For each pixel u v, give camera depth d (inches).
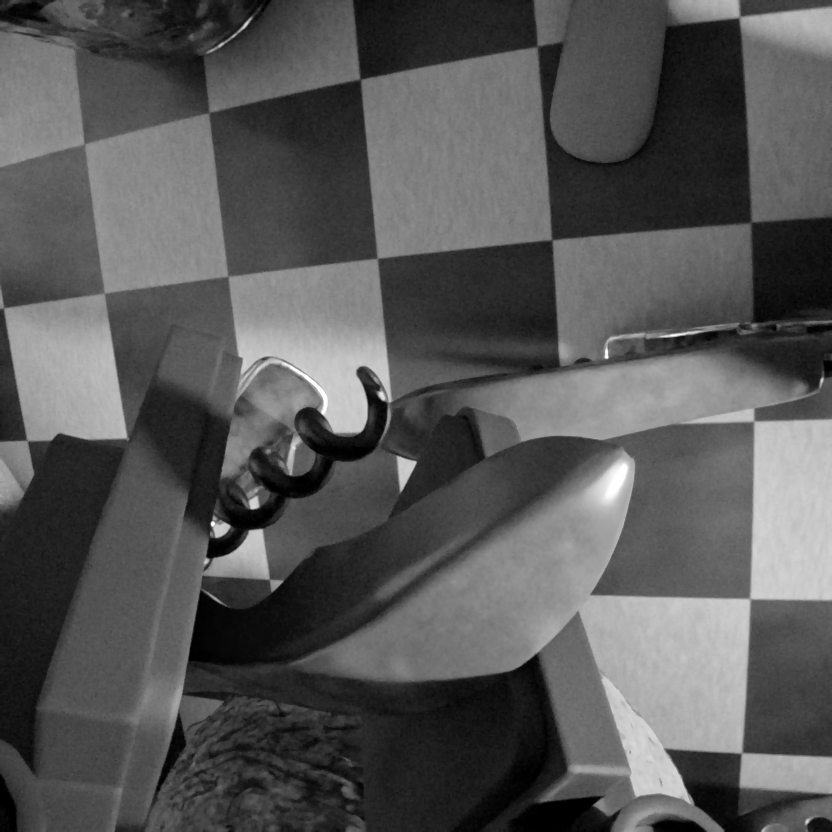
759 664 6.28
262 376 3.92
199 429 1.99
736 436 5.94
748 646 6.28
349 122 6.43
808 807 6.23
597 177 5.86
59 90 7.35
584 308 6.13
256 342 7.22
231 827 3.70
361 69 6.28
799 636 6.11
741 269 5.65
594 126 5.57
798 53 5.15
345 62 6.32
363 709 2.05
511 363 6.44
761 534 6.04
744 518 6.06
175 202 7.18
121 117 7.18
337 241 6.71
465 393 4.22
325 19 6.28
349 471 7.19
